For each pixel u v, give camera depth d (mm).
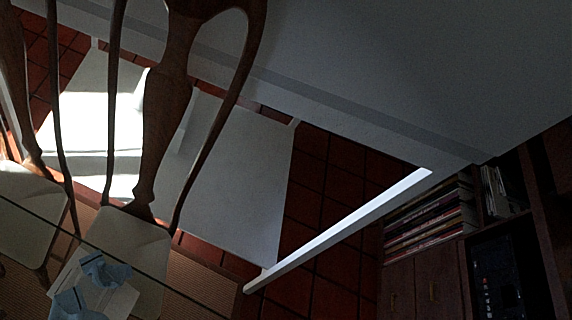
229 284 1414
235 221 1271
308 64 533
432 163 582
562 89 420
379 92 519
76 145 1375
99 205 1536
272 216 1294
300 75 552
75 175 1309
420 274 1162
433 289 1090
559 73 409
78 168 1325
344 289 1455
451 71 456
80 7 640
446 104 491
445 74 462
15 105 760
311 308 1404
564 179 851
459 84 464
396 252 1327
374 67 494
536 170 919
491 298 912
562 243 816
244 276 1442
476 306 955
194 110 1515
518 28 394
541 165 929
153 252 866
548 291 855
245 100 1928
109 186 868
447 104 490
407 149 582
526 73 423
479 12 398
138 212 929
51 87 653
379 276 1361
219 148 1427
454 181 1187
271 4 489
